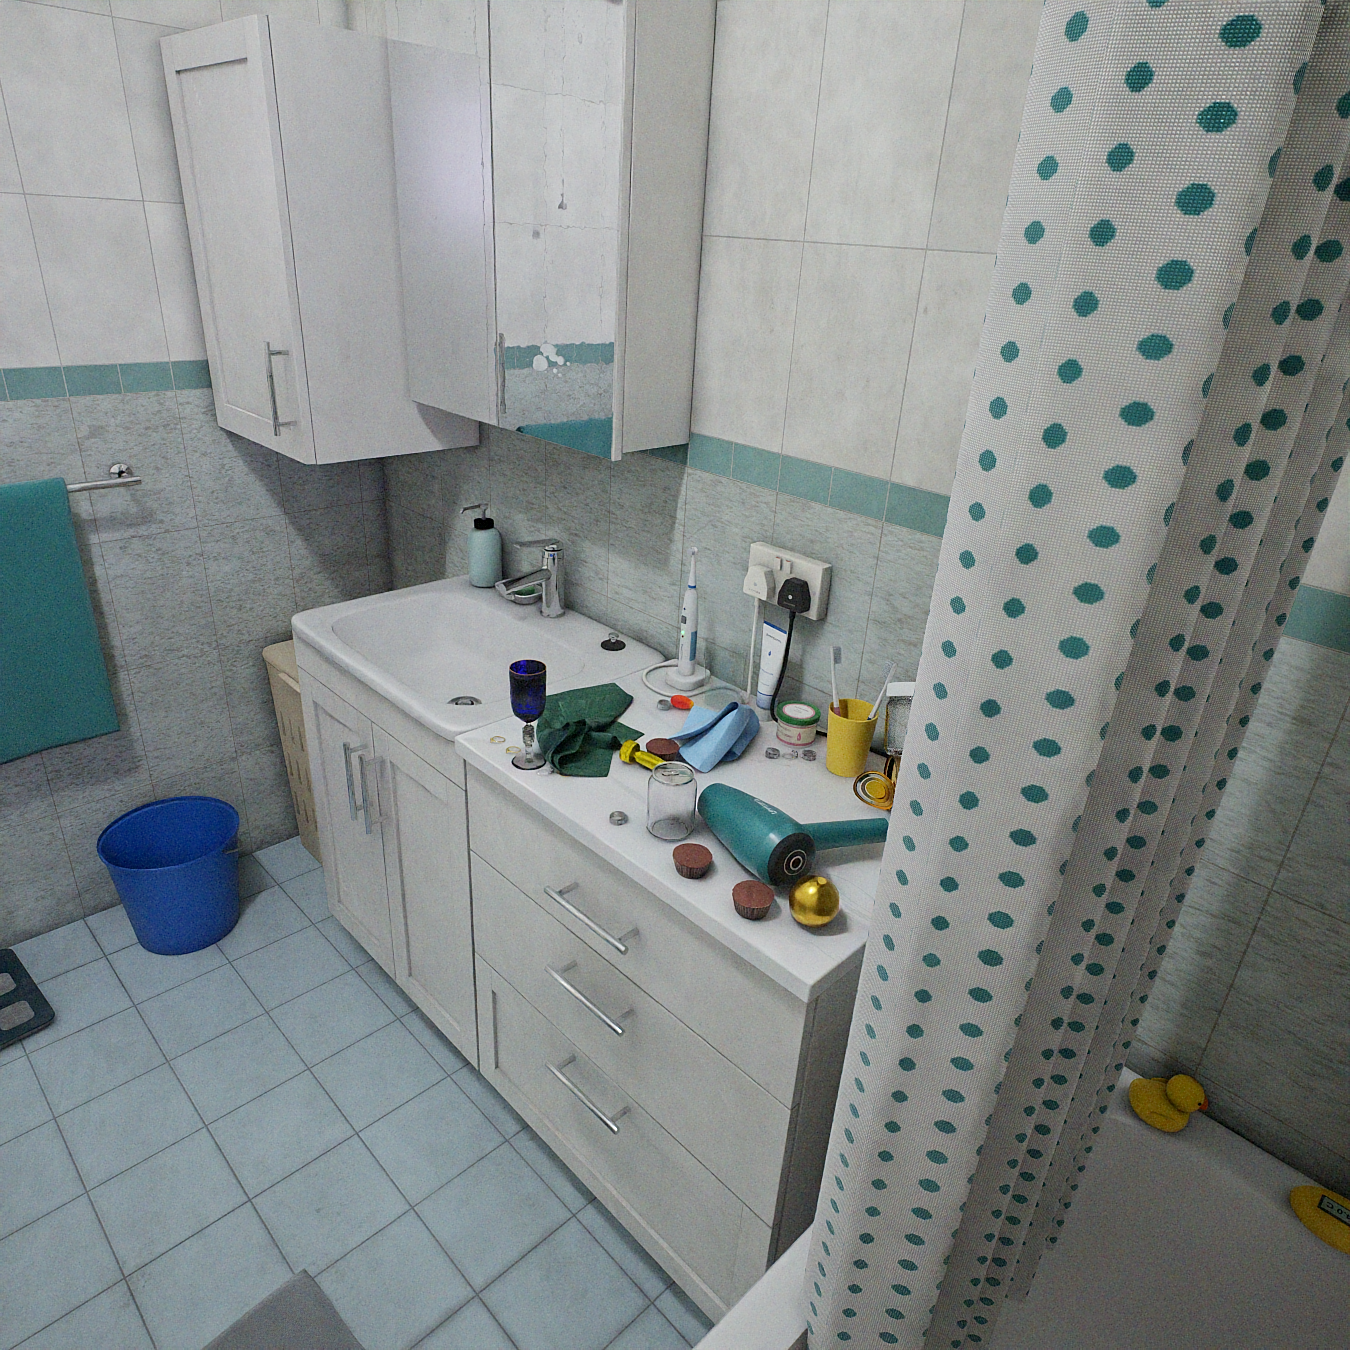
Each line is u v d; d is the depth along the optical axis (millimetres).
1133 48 419
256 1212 1607
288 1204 1623
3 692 1872
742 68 1319
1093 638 516
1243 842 1111
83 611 1922
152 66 1765
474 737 1444
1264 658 787
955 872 603
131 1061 1874
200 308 1954
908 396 1270
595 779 1353
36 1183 1633
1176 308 445
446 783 1547
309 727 1934
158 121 1801
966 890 605
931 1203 718
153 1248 1542
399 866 1792
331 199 1649
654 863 1181
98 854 2035
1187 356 450
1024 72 1059
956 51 1106
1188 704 668
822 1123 1203
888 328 1264
